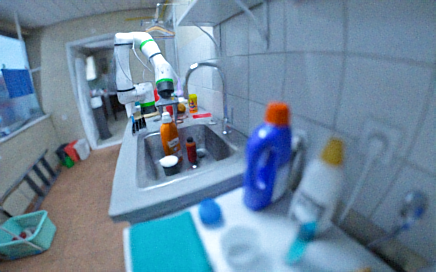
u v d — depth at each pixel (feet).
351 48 0.867
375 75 0.773
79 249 2.644
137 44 2.896
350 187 1.125
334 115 1.171
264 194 1.287
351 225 1.120
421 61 0.470
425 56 0.441
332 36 0.965
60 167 6.092
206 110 3.987
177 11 4.552
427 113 0.508
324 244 0.961
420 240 0.530
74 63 5.988
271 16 1.432
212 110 3.623
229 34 2.241
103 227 3.523
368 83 0.838
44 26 4.050
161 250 0.972
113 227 3.604
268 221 1.260
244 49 2.032
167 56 8.082
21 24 2.962
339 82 1.051
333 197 0.818
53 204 3.789
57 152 5.855
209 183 1.539
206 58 3.248
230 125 2.392
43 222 2.487
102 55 14.355
